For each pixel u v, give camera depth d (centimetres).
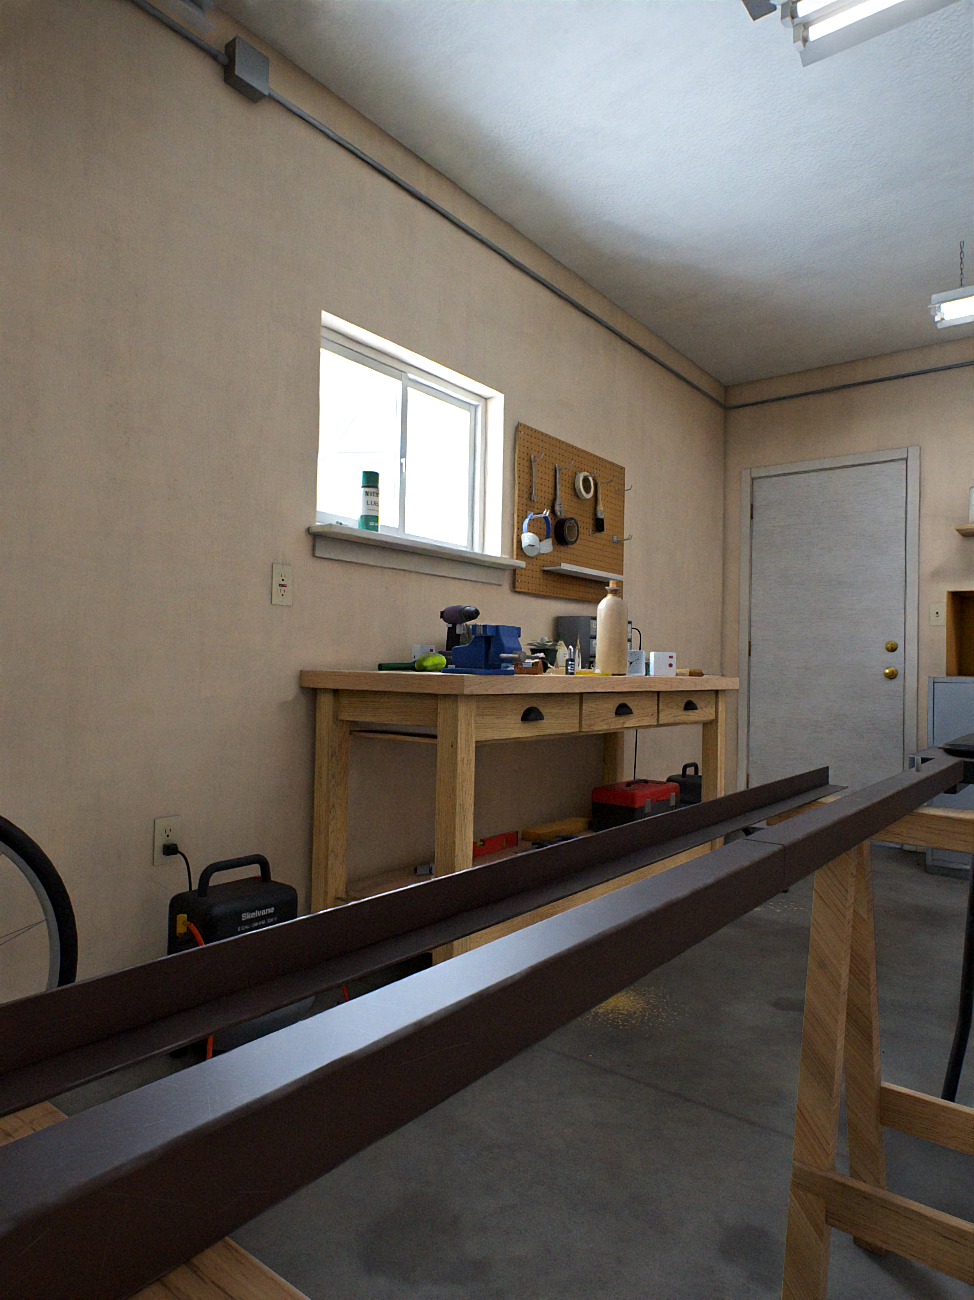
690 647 449.2
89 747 187.6
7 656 173.7
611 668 264.5
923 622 419.0
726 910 56.0
